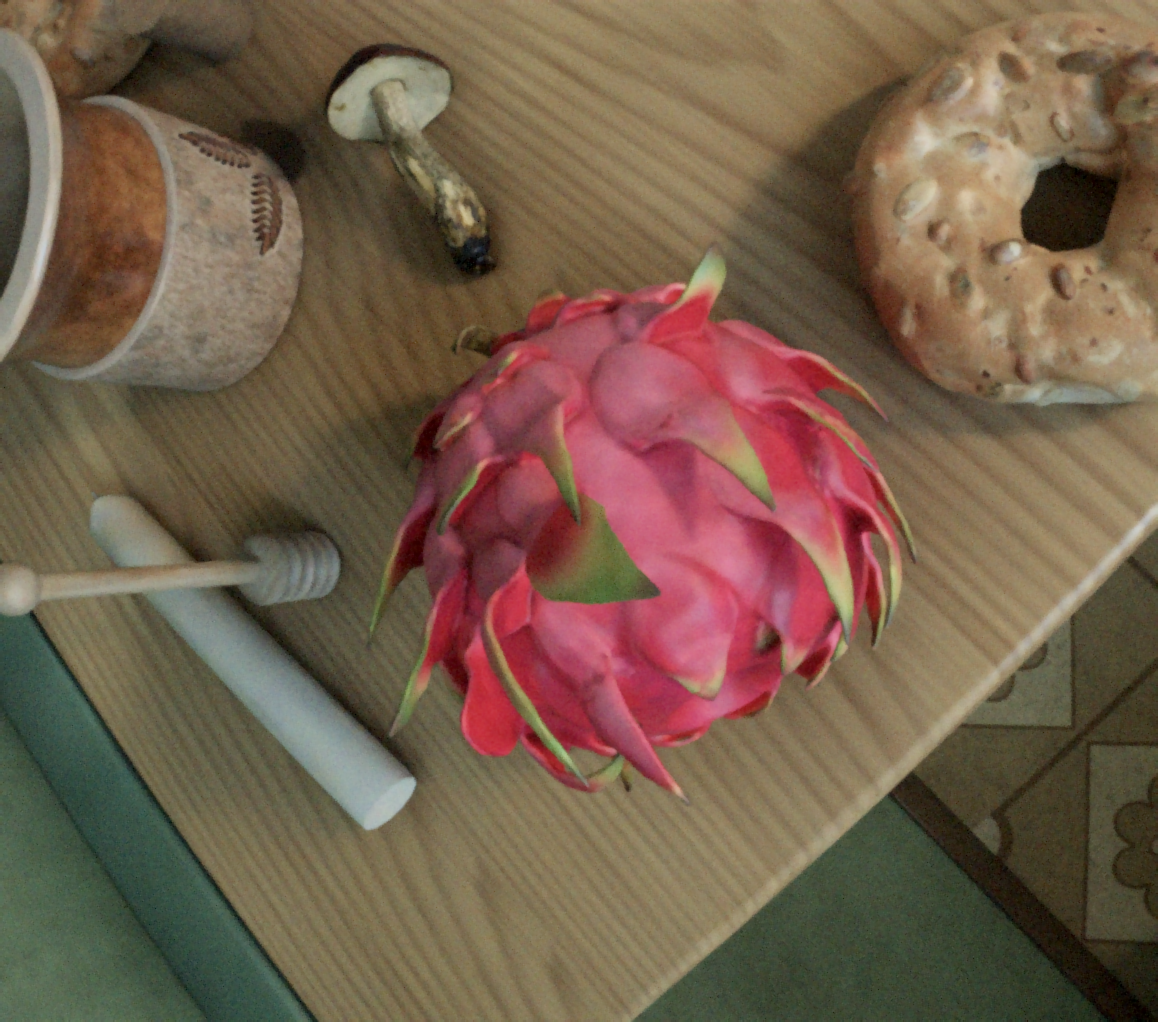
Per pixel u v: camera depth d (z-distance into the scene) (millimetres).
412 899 305
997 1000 752
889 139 210
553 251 277
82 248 249
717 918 262
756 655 189
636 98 264
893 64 235
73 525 370
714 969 569
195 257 278
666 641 175
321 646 317
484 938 294
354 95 273
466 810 295
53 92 230
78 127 247
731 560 176
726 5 252
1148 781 917
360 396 307
